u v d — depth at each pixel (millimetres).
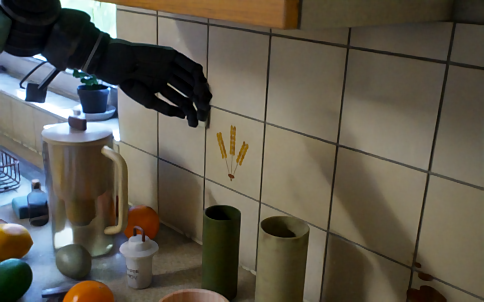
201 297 859
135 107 1201
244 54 936
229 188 1040
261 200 981
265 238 794
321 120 850
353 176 829
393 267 812
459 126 698
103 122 1413
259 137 952
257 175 975
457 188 717
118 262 1051
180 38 1046
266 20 471
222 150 1027
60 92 1698
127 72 699
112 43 675
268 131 934
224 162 1030
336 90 819
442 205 737
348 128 817
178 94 766
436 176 735
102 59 671
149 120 1173
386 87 759
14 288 881
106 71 685
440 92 706
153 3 575
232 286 940
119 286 974
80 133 1003
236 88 967
